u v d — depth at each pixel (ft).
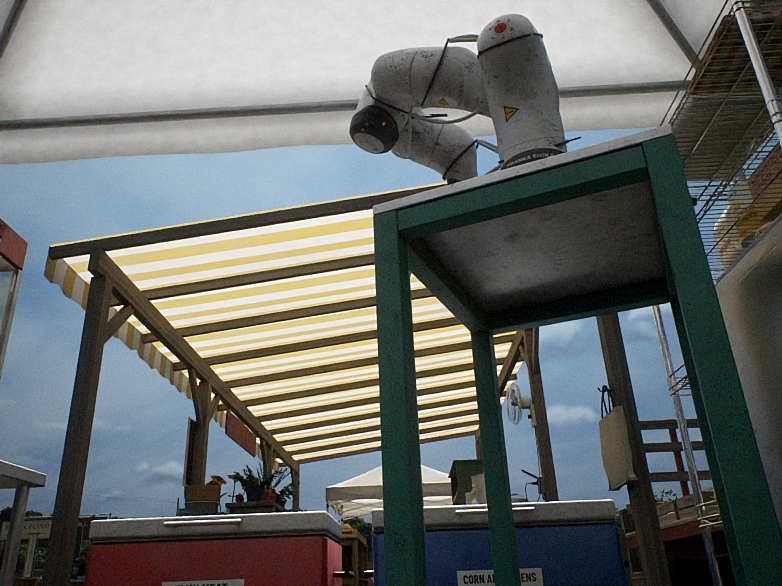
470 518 5.333
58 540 10.300
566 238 3.231
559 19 8.353
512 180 2.734
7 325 6.830
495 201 2.732
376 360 20.731
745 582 3.042
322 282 15.294
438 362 22.174
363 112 4.349
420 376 22.831
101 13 8.255
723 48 5.768
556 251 3.353
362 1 8.108
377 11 8.190
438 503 47.466
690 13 8.222
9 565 6.241
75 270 13.164
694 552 17.645
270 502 10.748
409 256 3.112
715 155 7.224
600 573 5.122
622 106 8.943
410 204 2.905
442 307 17.803
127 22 8.311
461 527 5.321
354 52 8.547
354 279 15.396
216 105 9.119
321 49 8.507
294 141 8.939
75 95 8.985
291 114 9.142
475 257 3.384
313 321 17.319
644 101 8.959
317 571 5.225
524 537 5.255
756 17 5.446
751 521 1.954
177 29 8.347
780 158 5.940
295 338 18.325
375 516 5.374
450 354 21.618
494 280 3.646
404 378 2.611
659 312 7.263
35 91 8.944
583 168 2.615
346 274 15.150
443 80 3.903
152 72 8.739
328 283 15.377
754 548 1.927
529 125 3.471
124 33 8.398
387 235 2.896
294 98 9.048
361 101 4.460
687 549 18.082
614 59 8.737
